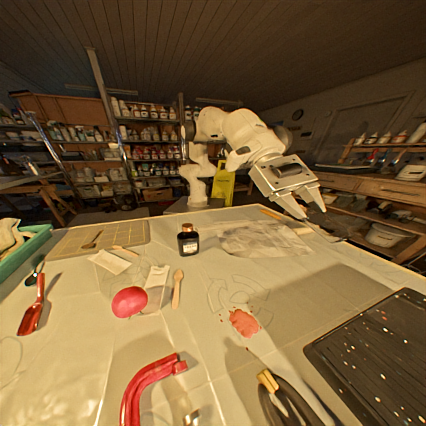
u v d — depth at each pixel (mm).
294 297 314
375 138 1392
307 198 293
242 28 1447
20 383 198
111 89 2821
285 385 183
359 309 290
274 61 1983
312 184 284
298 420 171
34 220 1992
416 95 2014
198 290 330
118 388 194
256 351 229
